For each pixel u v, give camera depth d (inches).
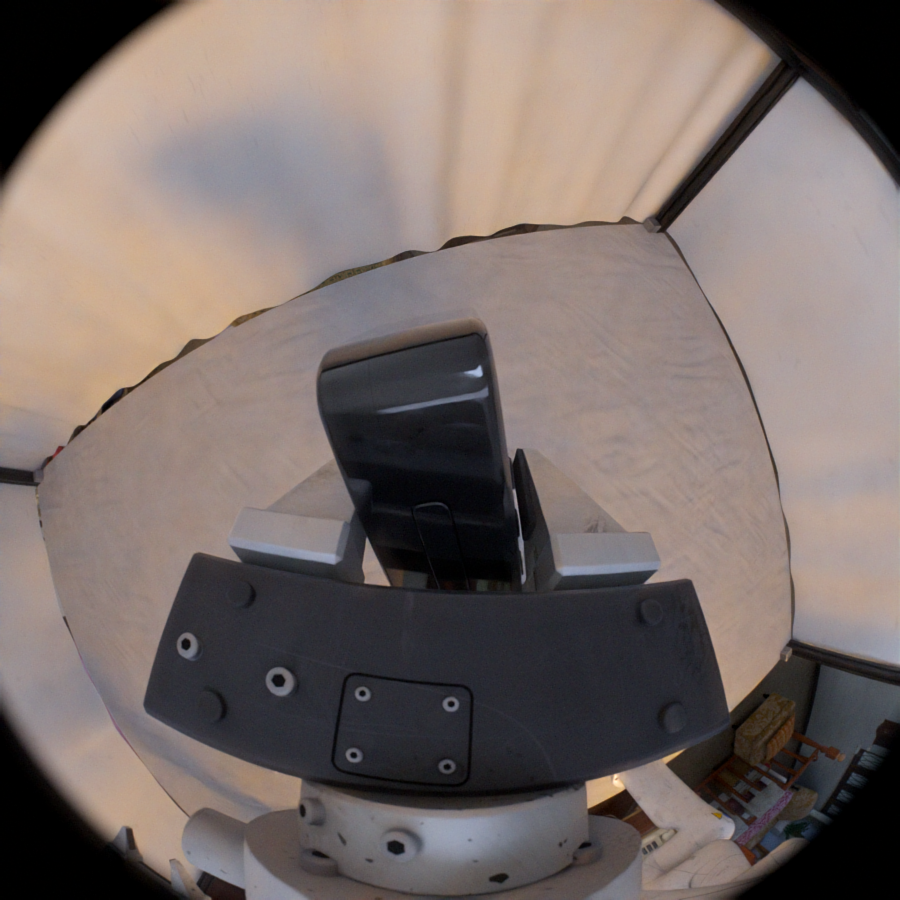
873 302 7.50
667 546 19.05
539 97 10.01
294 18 3.03
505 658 2.01
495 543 3.28
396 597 2.30
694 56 5.20
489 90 9.17
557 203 19.32
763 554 19.82
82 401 14.27
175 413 17.27
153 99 3.01
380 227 16.83
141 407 16.99
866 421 10.72
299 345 18.68
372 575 17.29
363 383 2.63
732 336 21.86
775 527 20.30
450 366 2.55
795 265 12.76
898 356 6.67
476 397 2.60
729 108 8.40
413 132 10.76
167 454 16.85
